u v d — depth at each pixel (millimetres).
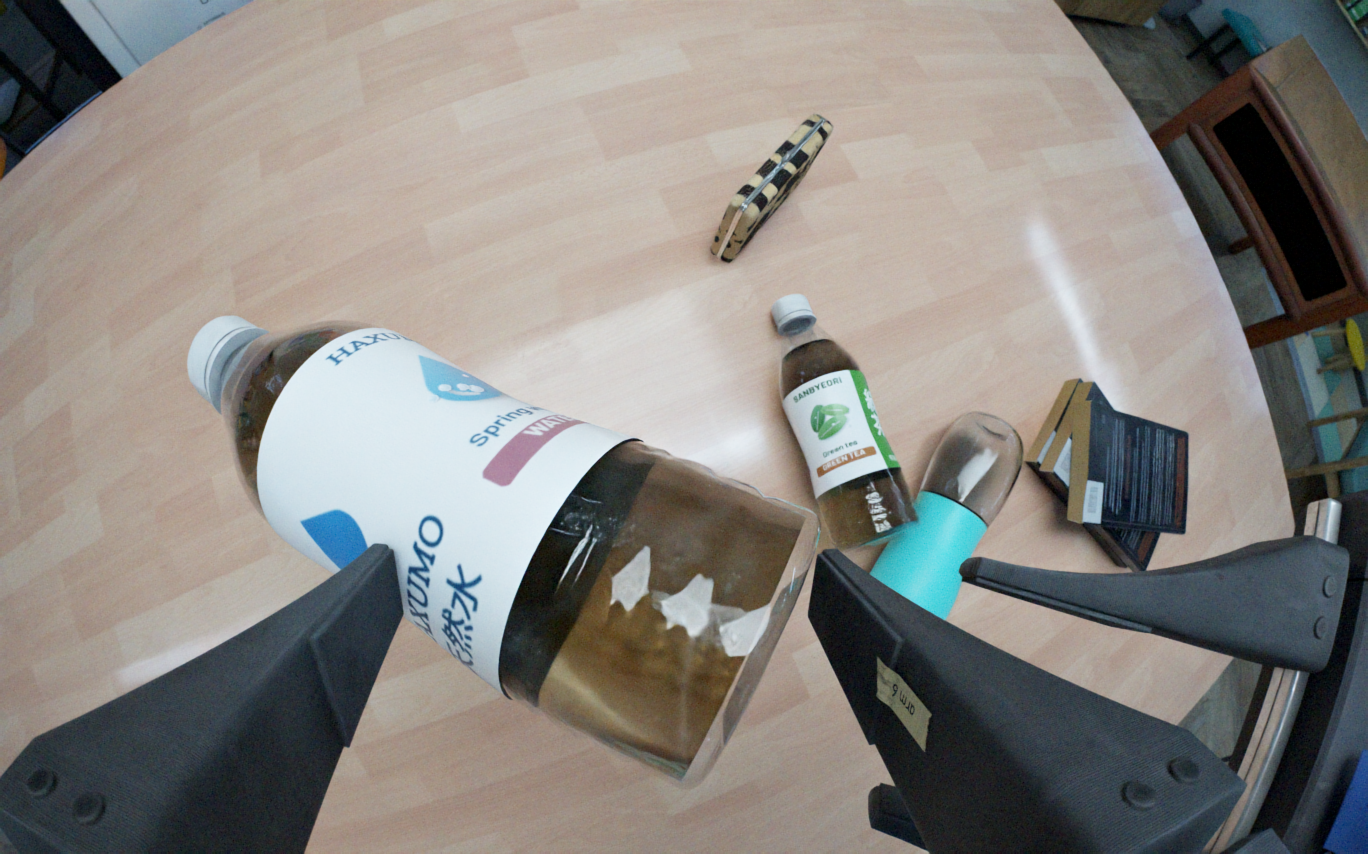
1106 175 611
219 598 383
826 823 438
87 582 351
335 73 466
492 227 469
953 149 563
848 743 452
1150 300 589
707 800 427
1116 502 457
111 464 375
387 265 449
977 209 554
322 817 368
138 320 398
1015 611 495
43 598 332
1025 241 560
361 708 84
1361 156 792
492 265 464
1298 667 70
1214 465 575
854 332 506
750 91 531
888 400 502
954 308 529
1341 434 1717
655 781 423
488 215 470
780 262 505
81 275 386
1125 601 88
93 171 399
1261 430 609
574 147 491
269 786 52
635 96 510
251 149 440
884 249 525
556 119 493
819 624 117
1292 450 1594
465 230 465
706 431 472
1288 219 763
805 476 480
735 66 534
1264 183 777
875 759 453
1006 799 53
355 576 91
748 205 412
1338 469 1198
